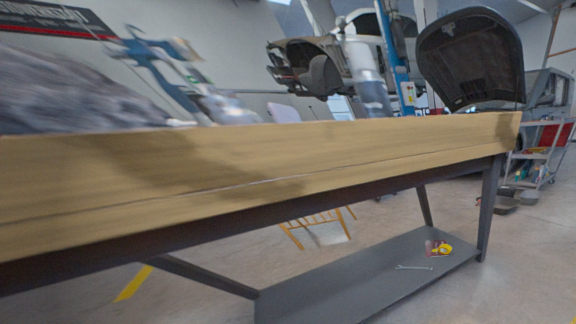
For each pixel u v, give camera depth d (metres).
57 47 2.882
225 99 0.382
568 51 5.357
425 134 0.372
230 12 3.548
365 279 0.919
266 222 0.328
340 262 1.057
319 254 1.405
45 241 0.188
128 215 0.210
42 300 1.181
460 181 2.912
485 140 0.487
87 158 0.175
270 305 0.819
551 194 2.133
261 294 0.882
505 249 1.286
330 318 0.738
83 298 1.168
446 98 2.816
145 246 0.257
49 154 0.164
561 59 5.515
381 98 0.336
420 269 0.953
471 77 2.303
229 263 1.389
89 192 0.187
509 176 2.955
